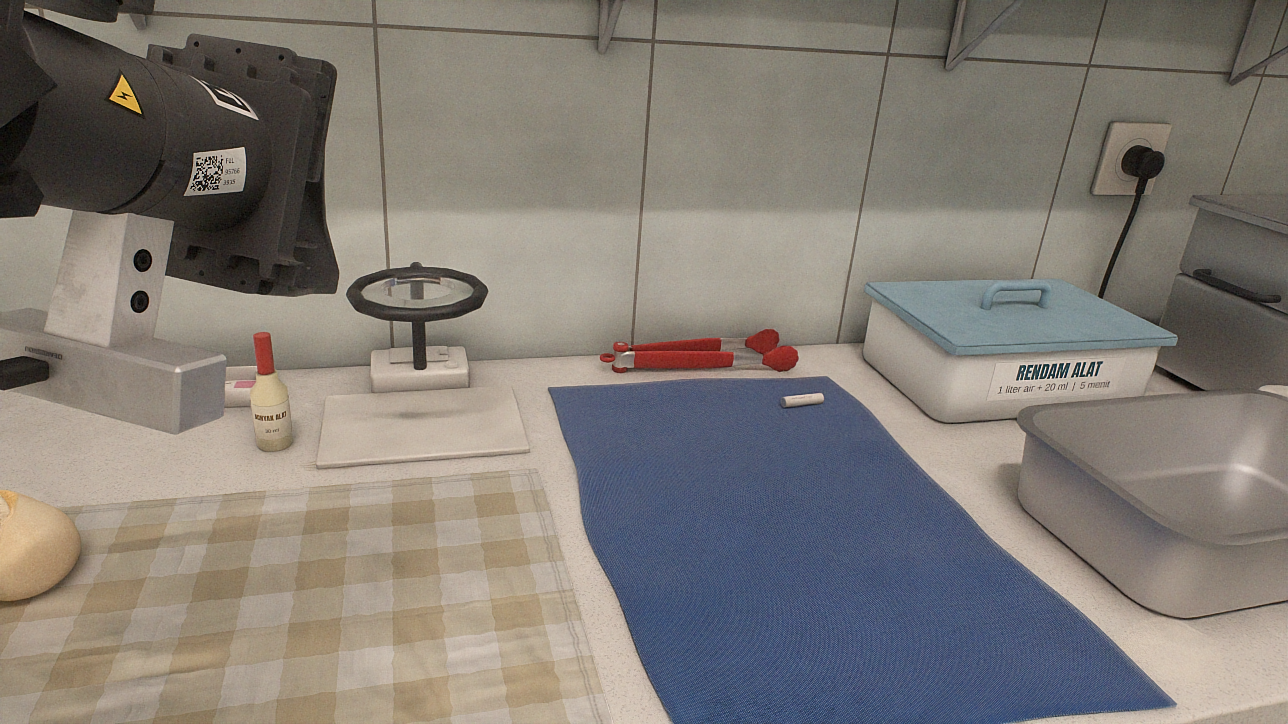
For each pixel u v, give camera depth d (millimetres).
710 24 803
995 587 590
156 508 609
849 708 480
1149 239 1054
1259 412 753
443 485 661
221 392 312
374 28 729
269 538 586
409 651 500
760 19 814
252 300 796
